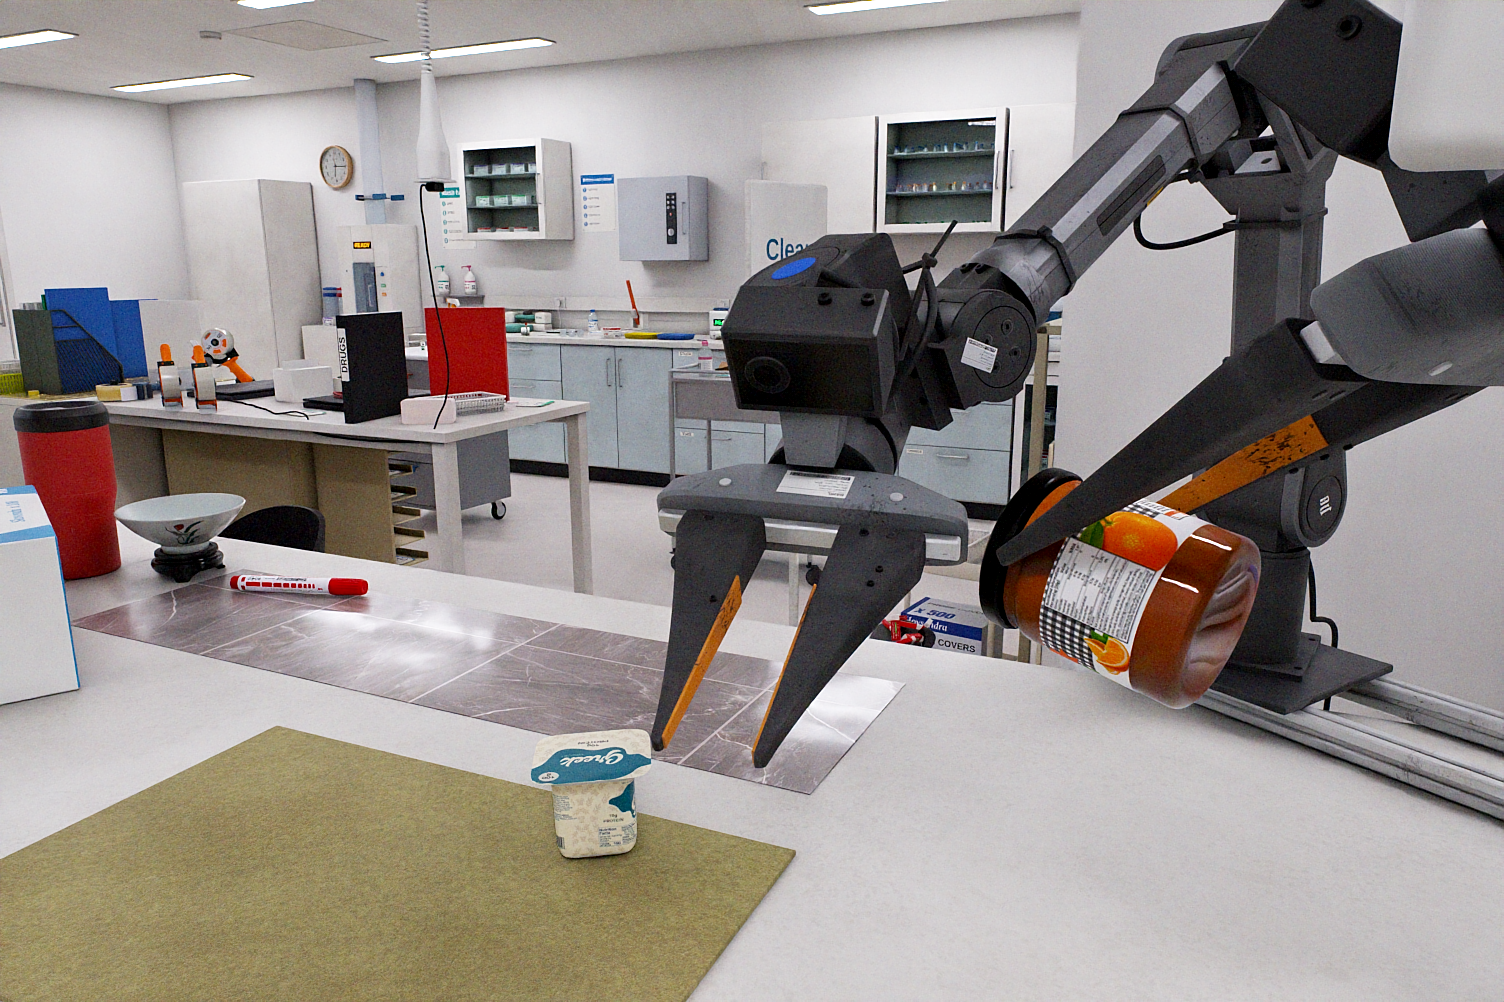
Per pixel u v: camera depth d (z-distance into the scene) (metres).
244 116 8.154
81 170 7.941
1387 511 2.162
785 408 0.463
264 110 8.052
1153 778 0.658
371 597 1.019
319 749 0.697
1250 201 0.698
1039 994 0.466
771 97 6.274
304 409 3.392
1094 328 2.339
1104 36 2.212
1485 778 0.613
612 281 7.012
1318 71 0.296
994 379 0.556
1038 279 0.570
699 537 0.462
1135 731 0.724
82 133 7.922
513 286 7.371
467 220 7.033
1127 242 2.273
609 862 0.564
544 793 0.637
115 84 7.516
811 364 0.440
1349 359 0.260
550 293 7.248
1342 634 2.245
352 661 0.856
